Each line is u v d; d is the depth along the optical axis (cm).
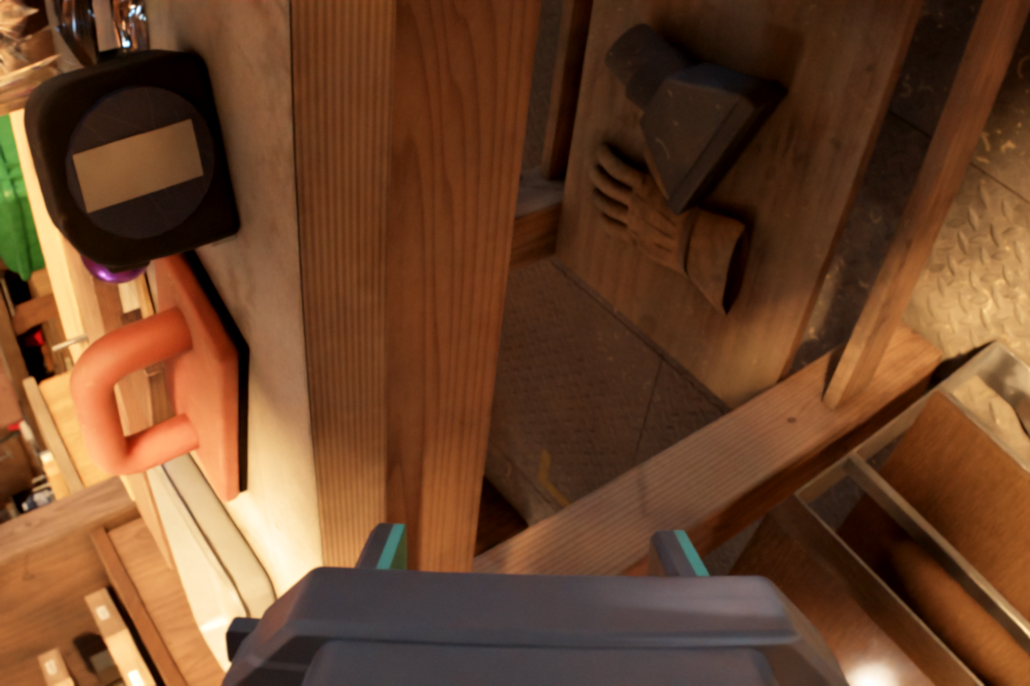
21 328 418.1
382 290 35.8
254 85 29.9
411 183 38.3
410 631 16.1
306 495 42.3
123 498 208.8
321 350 35.7
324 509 42.1
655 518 86.5
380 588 17.5
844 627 78.2
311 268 32.8
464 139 38.7
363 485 42.9
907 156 105.7
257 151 31.8
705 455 92.9
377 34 28.4
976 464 93.6
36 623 210.8
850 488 132.7
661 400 162.8
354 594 17.2
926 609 106.1
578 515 86.0
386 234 34.1
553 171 125.9
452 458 53.1
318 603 16.8
